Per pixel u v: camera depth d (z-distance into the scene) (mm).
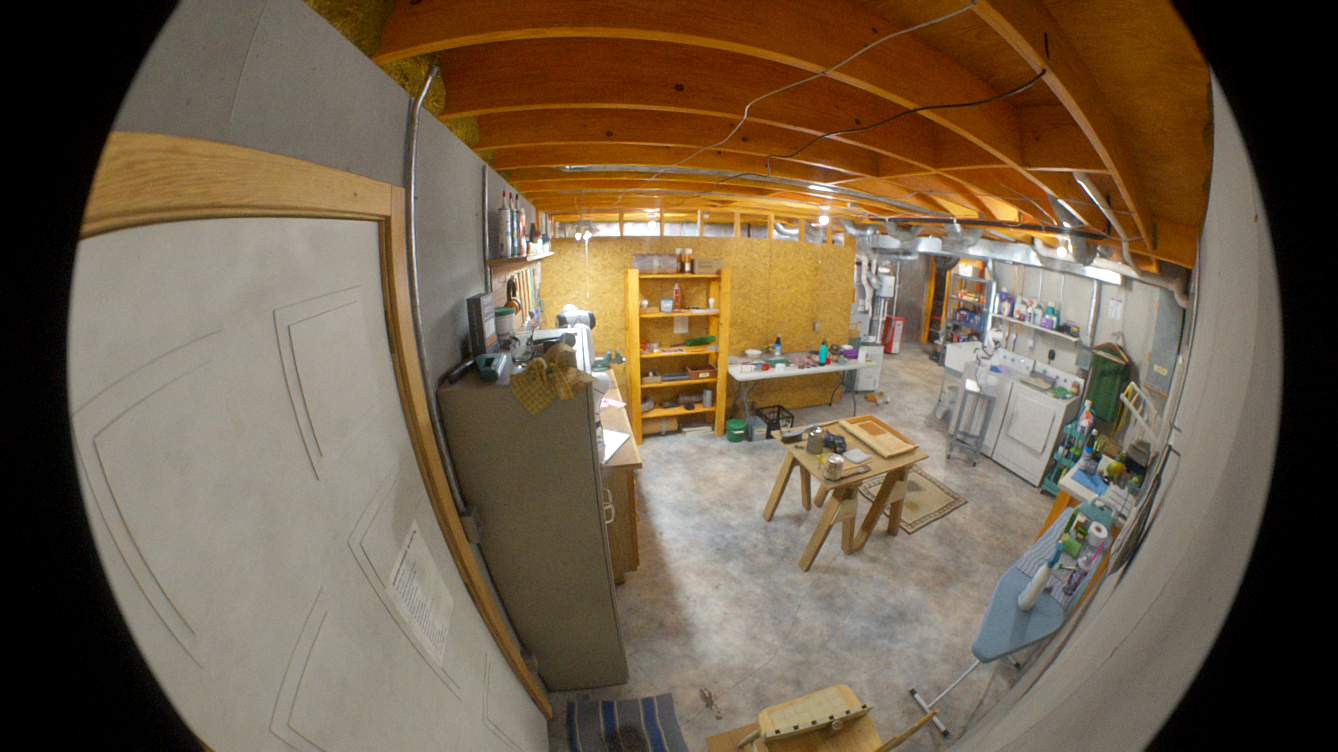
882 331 6570
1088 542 822
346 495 412
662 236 3611
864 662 1399
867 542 2310
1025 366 3024
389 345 631
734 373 3649
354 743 169
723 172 1956
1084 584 649
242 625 115
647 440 3872
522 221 1570
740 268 3906
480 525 922
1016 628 654
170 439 94
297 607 220
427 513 710
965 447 3064
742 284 3963
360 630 330
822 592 1937
